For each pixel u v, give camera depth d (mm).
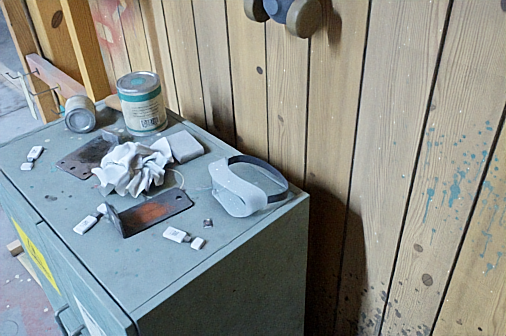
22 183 1104
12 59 3785
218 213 998
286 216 1001
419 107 920
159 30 1497
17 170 1143
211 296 935
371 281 1284
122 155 1097
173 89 1604
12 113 3147
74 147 1207
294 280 1162
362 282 1317
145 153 1106
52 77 1687
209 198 1036
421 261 1109
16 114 3135
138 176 1061
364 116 1034
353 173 1142
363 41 945
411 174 1011
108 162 1074
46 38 1768
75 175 1112
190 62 1451
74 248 939
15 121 3068
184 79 1524
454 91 850
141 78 1202
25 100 3273
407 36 869
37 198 1060
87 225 975
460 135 882
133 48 1686
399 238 1131
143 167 1108
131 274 882
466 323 1093
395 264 1195
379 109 994
